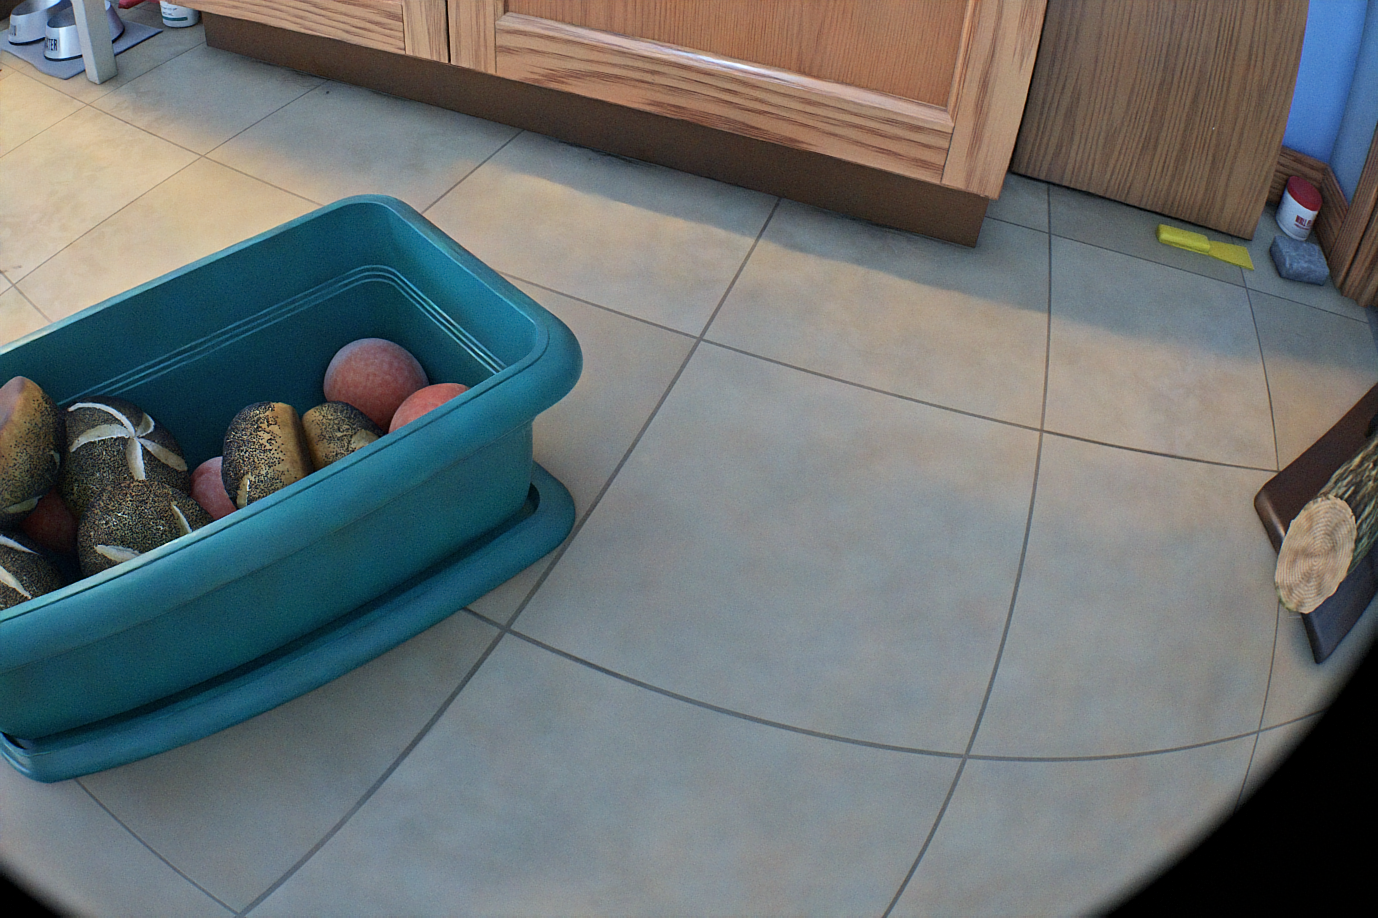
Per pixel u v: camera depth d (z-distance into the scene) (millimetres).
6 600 231
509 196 832
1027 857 195
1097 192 821
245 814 260
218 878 203
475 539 460
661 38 730
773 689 369
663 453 545
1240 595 316
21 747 232
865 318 667
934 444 535
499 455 428
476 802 300
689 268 733
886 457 529
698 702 365
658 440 556
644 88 750
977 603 402
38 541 339
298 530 307
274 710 338
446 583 429
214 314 469
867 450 537
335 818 274
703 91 723
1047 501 467
